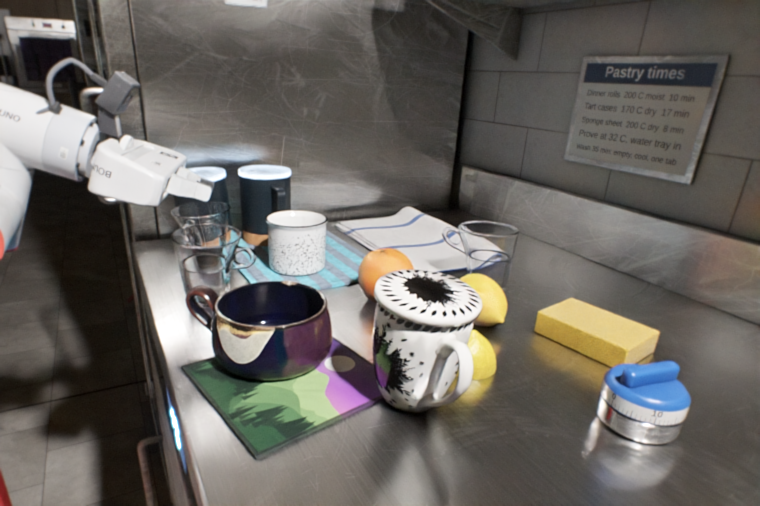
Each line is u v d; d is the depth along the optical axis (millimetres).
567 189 904
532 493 365
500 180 1022
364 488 363
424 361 400
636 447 416
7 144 539
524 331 603
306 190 990
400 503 352
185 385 473
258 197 809
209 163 884
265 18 840
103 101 555
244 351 458
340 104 957
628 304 690
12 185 562
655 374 420
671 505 360
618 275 794
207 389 463
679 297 720
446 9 854
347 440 410
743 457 410
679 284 728
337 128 972
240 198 841
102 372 2051
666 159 731
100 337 2313
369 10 917
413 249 853
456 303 400
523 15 934
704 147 690
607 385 434
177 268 747
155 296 653
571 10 842
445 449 405
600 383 504
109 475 1538
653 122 740
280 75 885
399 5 940
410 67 997
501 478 378
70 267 3089
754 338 610
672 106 713
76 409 1825
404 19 954
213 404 443
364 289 641
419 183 1111
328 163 991
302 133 943
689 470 394
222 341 469
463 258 817
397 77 992
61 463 1577
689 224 717
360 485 366
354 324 602
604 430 435
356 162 1019
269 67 872
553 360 542
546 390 489
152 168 544
